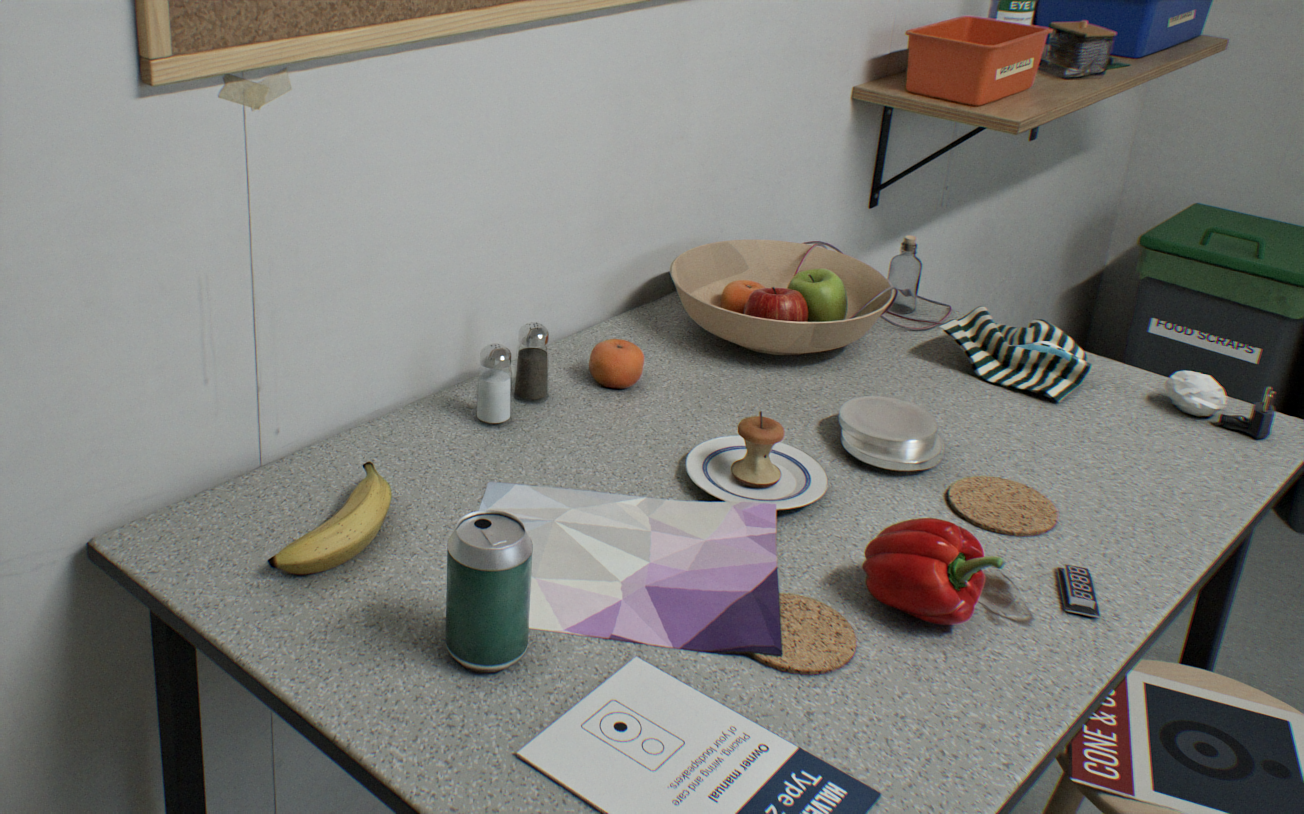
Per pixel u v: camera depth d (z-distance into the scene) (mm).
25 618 1170
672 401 1457
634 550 1183
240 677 1029
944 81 1890
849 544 1206
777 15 1768
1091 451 1386
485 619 994
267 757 1460
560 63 1474
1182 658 1572
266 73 1184
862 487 1300
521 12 1377
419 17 1284
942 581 1062
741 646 1054
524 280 1541
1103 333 3135
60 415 1133
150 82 1084
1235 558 1498
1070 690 1031
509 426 1390
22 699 1194
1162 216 2974
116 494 1202
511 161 1462
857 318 1500
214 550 1162
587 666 1033
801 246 1719
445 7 1304
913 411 1390
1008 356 1547
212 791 1412
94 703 1257
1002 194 2520
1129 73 2098
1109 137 2852
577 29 1478
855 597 1131
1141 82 2112
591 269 1632
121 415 1179
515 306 1544
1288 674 2230
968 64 1857
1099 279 3095
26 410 1108
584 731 961
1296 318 2516
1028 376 1539
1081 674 1049
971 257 2503
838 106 1961
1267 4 2730
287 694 992
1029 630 1098
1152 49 2219
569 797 905
